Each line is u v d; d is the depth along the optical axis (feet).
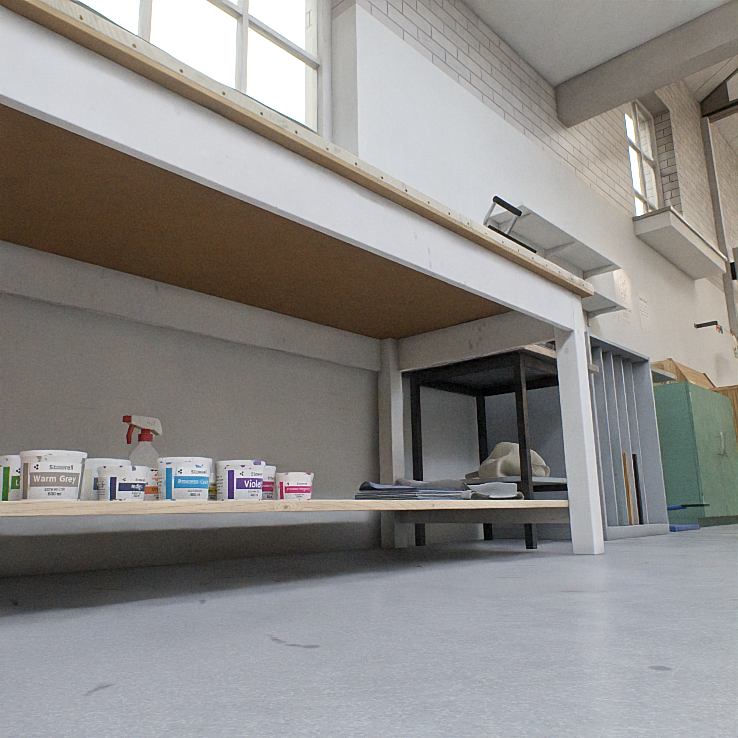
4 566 5.066
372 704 1.558
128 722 1.456
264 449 7.101
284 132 3.879
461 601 3.265
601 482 8.939
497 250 5.668
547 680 1.745
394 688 1.694
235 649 2.215
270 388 7.299
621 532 9.151
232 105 3.611
